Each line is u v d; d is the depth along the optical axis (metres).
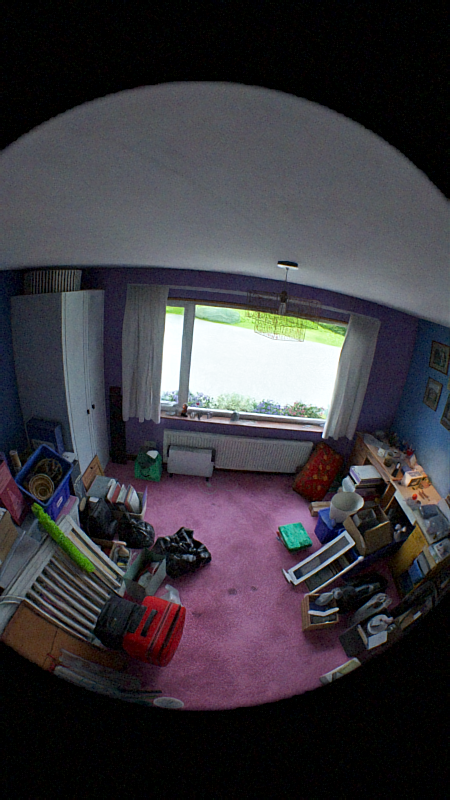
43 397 2.134
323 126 0.116
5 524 1.236
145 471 3.033
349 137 0.117
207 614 1.631
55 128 0.114
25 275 1.800
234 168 0.280
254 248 0.954
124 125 0.155
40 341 1.941
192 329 2.956
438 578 1.193
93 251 1.240
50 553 1.385
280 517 2.729
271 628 1.482
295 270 1.452
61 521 1.608
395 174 0.146
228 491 3.110
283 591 1.836
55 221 0.545
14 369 2.064
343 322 2.664
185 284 2.641
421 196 0.156
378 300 2.074
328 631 1.349
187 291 2.668
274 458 3.261
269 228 0.608
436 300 0.854
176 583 1.905
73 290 1.993
